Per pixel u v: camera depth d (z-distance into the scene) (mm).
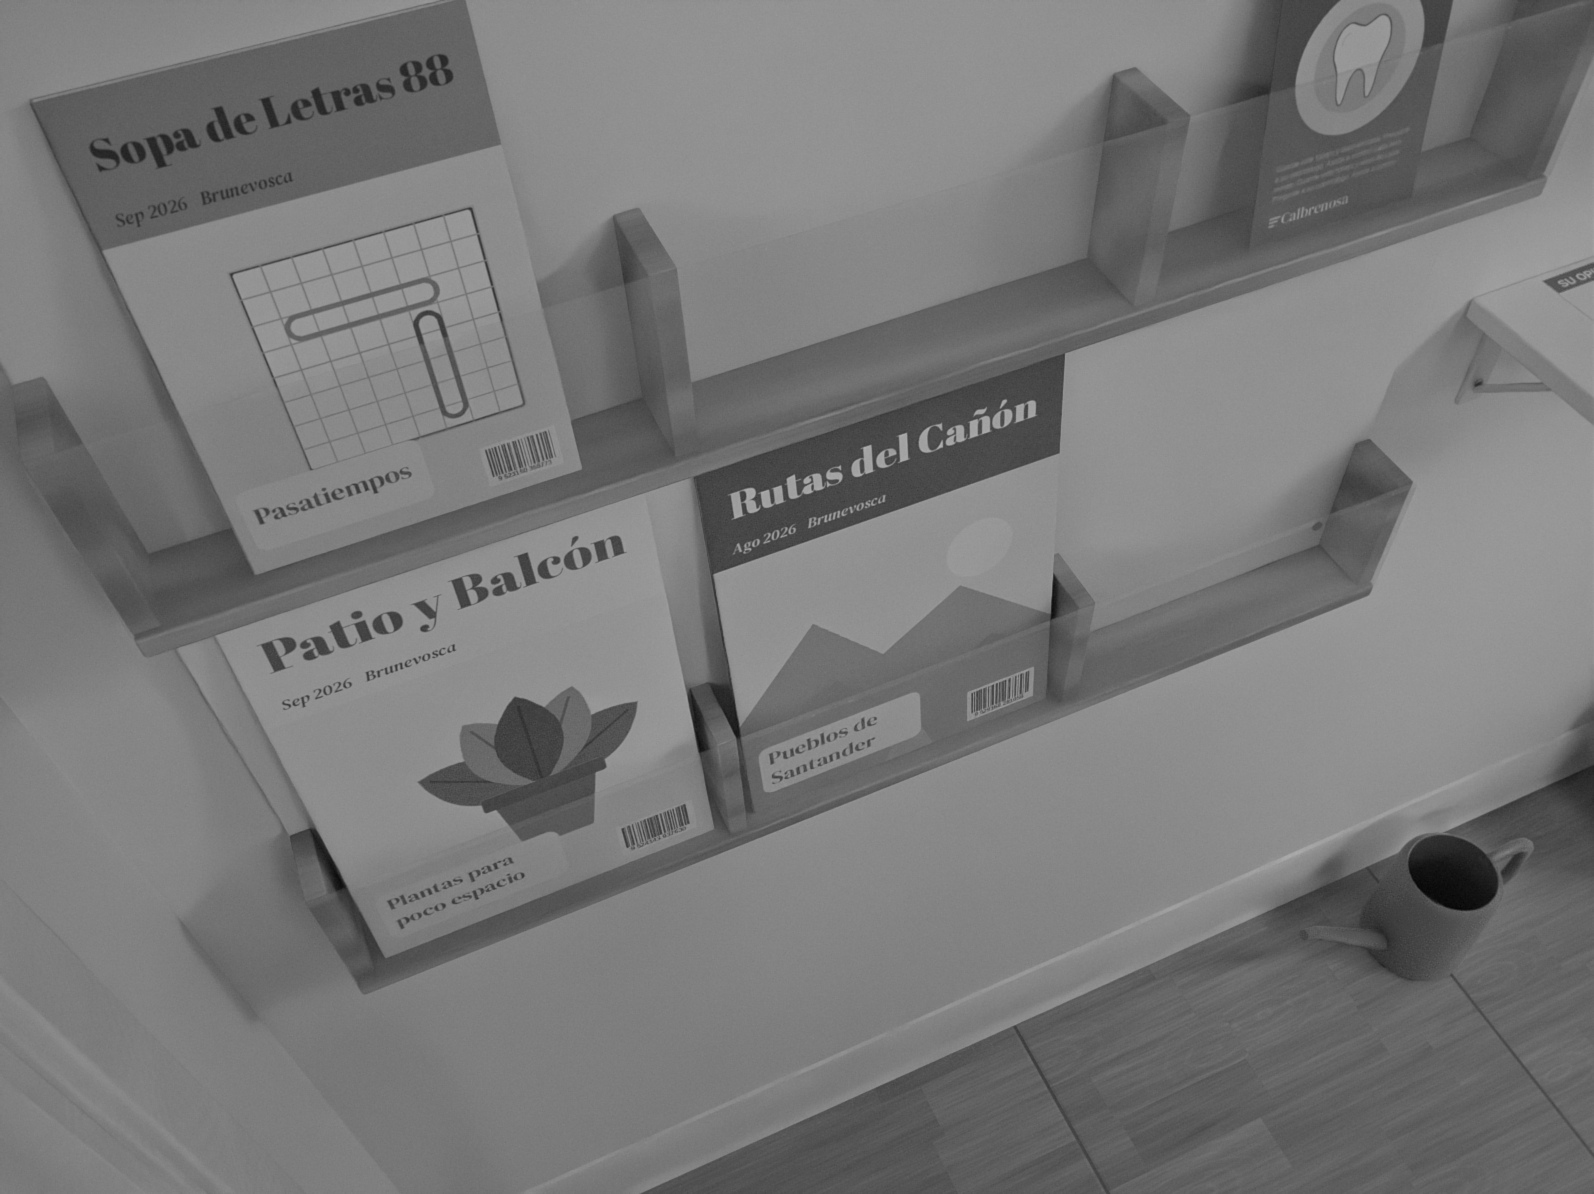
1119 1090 1451
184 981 781
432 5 490
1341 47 657
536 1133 1232
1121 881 1365
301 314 537
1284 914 1568
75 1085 559
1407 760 1446
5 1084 508
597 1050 1164
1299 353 847
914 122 612
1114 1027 1494
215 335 529
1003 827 1174
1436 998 1500
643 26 530
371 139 508
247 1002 907
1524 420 1041
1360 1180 1386
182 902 808
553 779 804
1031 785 1140
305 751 718
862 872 1128
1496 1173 1386
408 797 767
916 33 580
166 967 756
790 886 1095
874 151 614
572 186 566
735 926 1106
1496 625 1291
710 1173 1414
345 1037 987
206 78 475
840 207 628
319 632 675
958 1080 1464
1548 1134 1407
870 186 627
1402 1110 1428
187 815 757
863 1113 1446
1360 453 943
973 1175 1403
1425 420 984
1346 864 1584
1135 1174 1398
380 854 786
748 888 1070
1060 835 1232
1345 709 1288
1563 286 902
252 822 783
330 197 515
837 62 575
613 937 1040
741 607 777
